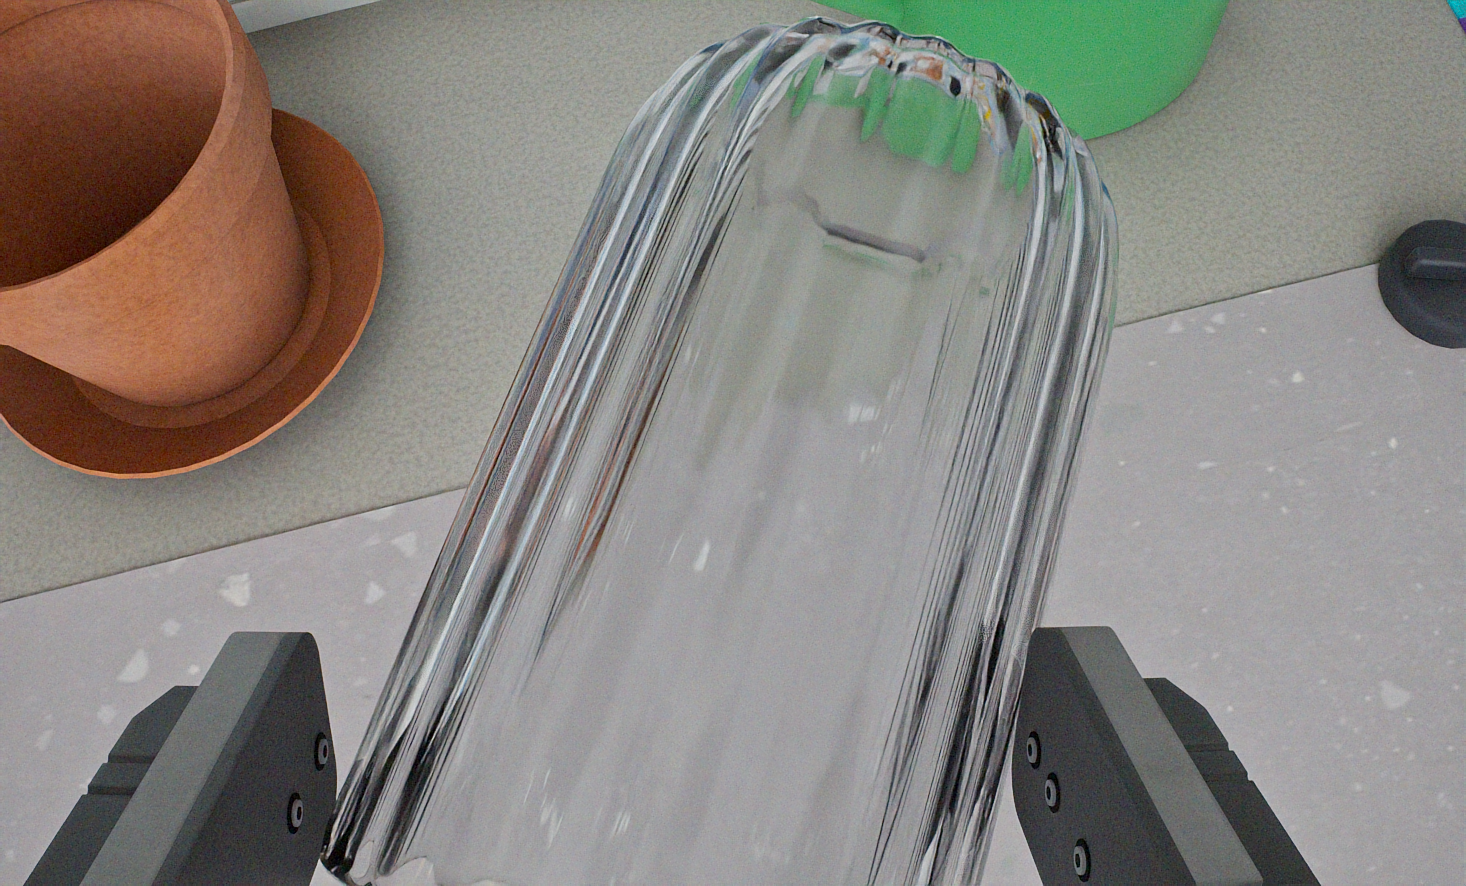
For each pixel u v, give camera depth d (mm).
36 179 426
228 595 420
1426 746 389
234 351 422
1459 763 386
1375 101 493
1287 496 425
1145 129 489
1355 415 436
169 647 413
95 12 398
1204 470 429
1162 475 429
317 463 440
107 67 415
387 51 515
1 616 418
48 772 396
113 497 437
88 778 395
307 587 420
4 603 420
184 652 412
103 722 403
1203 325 452
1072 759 103
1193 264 464
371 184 488
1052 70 443
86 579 424
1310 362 445
